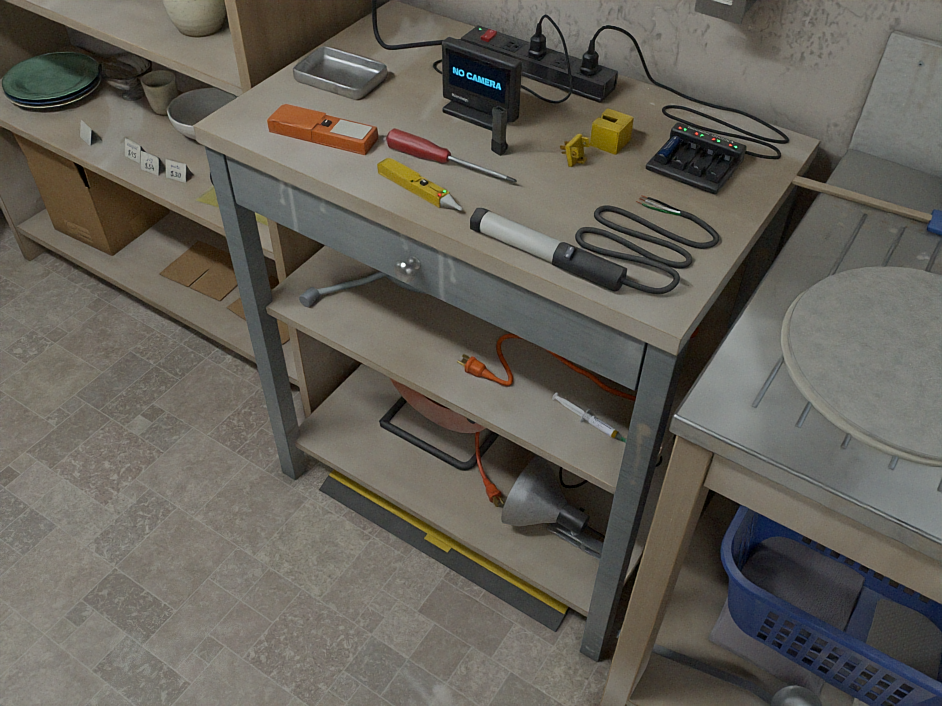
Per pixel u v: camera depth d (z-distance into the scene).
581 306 1.132
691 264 1.162
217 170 1.422
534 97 1.430
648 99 1.429
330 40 1.547
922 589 0.962
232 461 2.049
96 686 1.693
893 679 1.527
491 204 1.242
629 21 1.437
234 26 1.420
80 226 2.326
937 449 0.947
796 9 1.280
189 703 1.674
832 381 1.011
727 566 1.440
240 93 1.524
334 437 1.948
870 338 1.057
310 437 1.947
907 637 1.578
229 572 1.858
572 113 1.399
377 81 1.438
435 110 1.402
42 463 2.040
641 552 1.764
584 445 1.438
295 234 1.762
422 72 1.478
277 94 1.428
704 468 1.032
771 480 0.968
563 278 1.141
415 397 1.919
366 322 1.621
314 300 1.643
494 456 1.918
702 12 1.280
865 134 1.320
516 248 1.180
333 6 1.579
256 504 1.971
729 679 1.496
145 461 2.046
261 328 1.664
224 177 1.423
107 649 1.743
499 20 1.575
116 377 2.217
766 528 1.672
